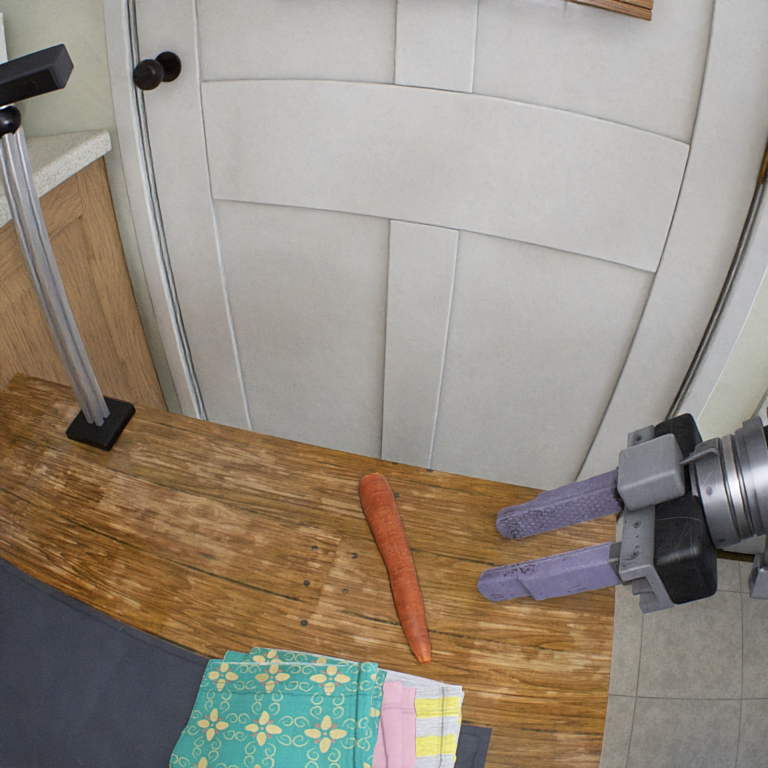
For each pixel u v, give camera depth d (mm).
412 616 389
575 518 352
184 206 845
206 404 1176
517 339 854
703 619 1073
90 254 816
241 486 494
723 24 433
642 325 758
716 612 1081
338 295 896
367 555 447
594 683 357
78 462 503
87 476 491
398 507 482
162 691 347
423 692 344
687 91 520
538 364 874
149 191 829
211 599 410
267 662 358
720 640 1024
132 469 501
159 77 637
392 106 653
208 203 830
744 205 580
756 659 966
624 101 562
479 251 773
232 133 735
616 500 330
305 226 824
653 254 679
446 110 638
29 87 287
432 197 728
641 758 844
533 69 574
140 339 1016
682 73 507
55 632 369
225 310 975
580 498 340
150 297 979
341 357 985
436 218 748
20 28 645
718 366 734
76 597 397
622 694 964
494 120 629
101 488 482
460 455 1068
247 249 882
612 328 787
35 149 711
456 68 595
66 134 750
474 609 411
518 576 321
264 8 597
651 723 902
